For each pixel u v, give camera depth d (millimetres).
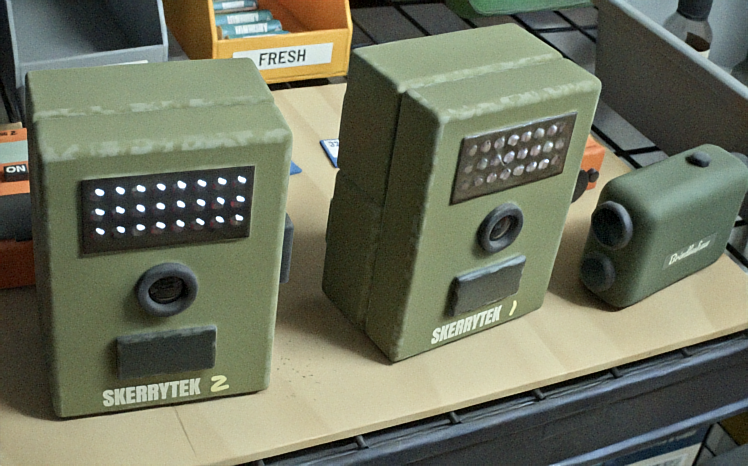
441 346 538
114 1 796
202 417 475
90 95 417
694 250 589
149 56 702
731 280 621
